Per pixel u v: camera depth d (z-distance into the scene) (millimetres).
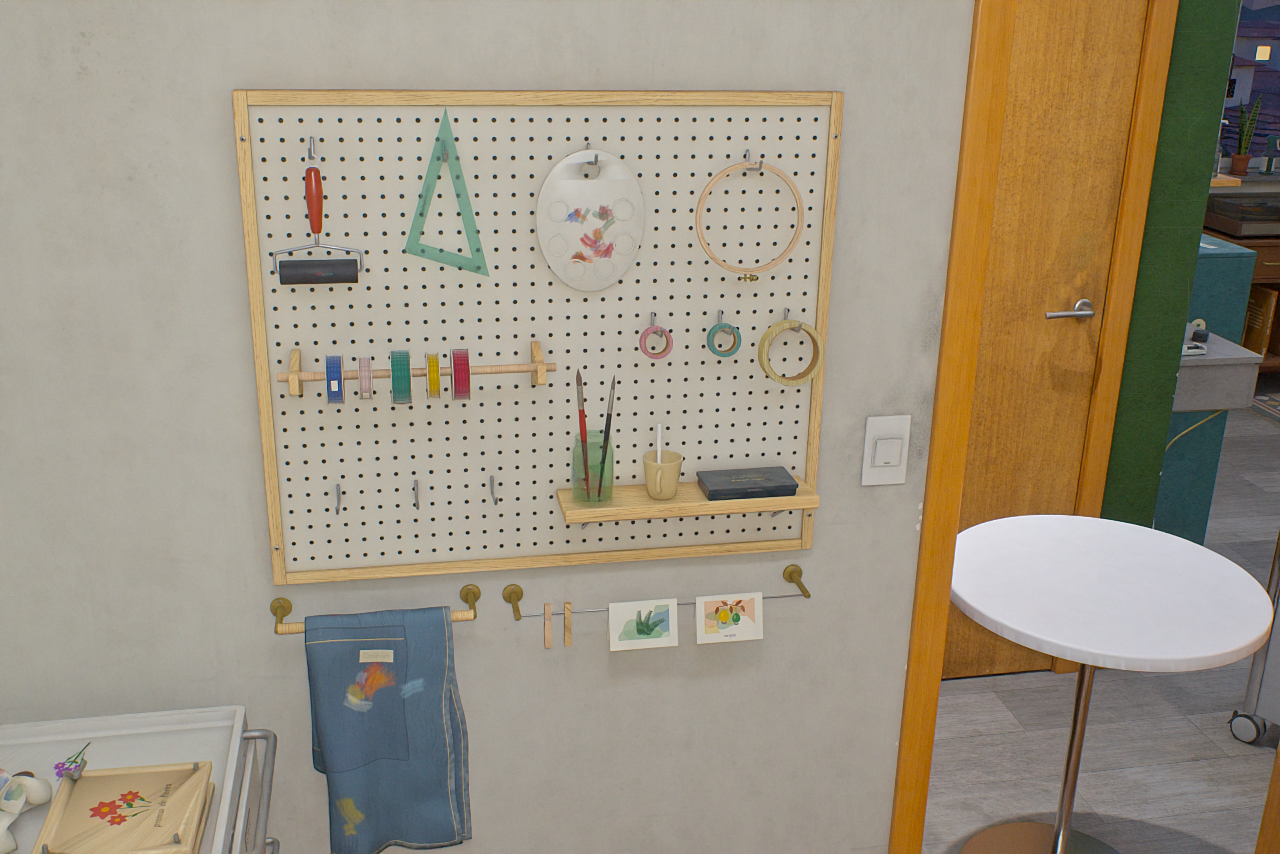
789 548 2034
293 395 1802
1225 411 4069
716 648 2105
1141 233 3146
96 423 1785
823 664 2156
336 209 1728
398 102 1692
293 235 1729
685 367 1903
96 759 1765
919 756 2242
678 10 1752
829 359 1970
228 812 1632
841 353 1971
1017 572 2480
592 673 2075
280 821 2054
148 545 1859
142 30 1631
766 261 1872
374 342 1799
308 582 1894
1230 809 2994
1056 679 3525
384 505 1883
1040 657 3541
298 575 1887
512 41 1723
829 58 1814
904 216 1916
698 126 1786
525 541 1947
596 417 1902
